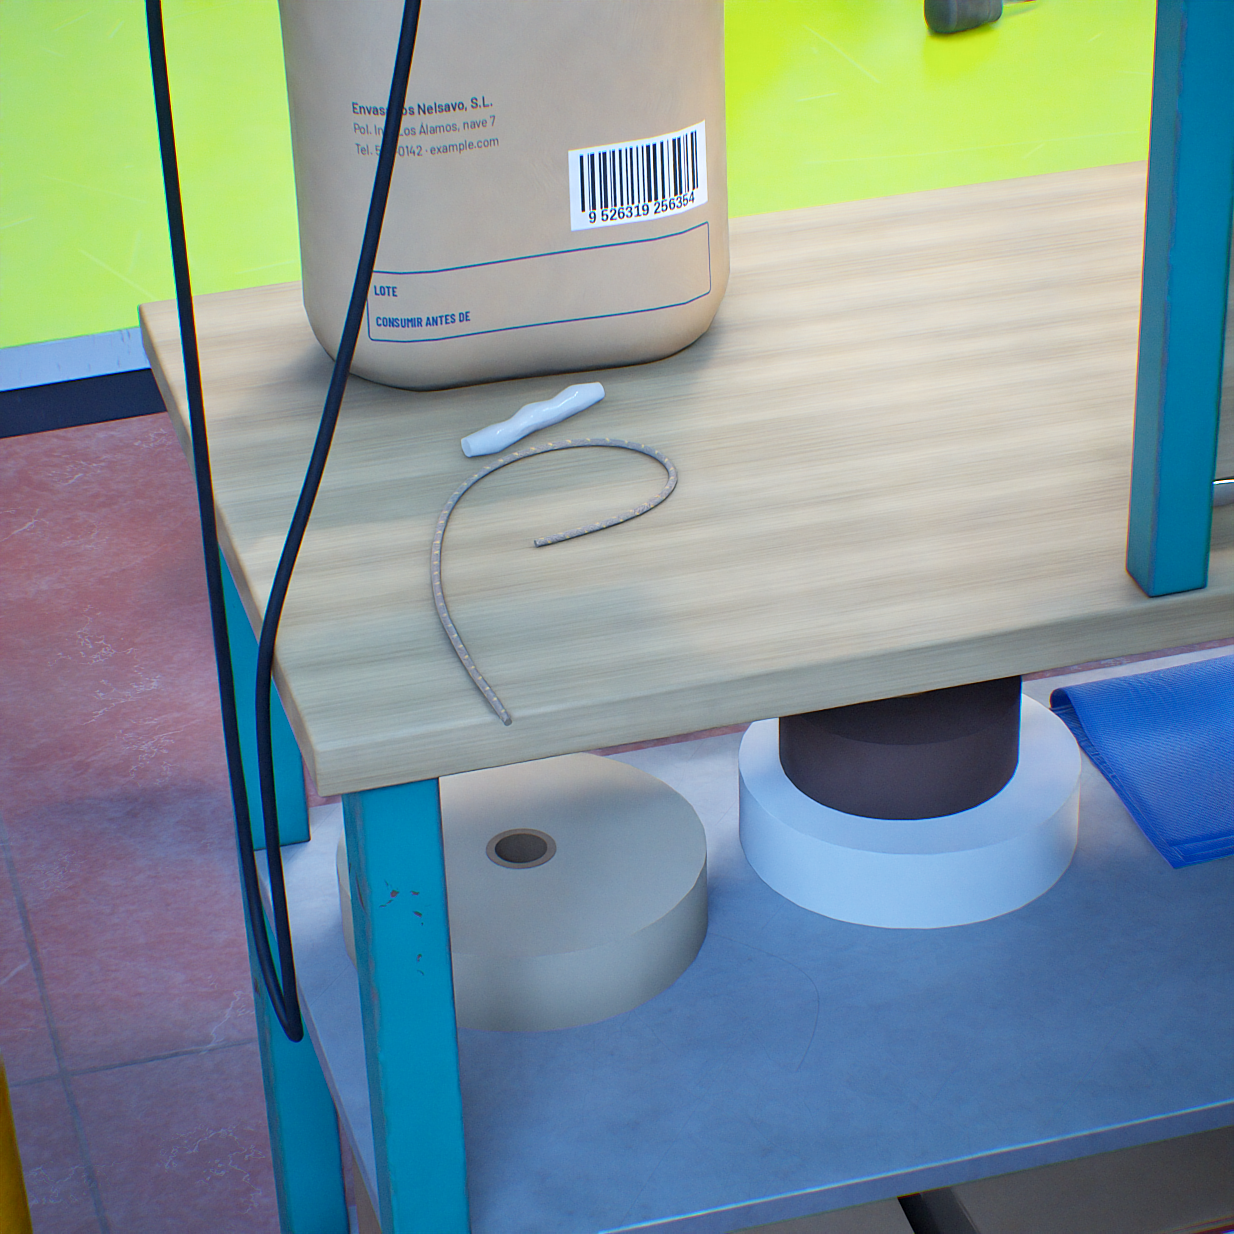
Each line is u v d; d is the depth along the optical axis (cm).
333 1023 199.3
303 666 165.6
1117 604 168.4
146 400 210.8
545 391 188.4
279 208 220.3
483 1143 190.1
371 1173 188.2
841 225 204.9
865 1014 198.7
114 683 321.5
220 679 175.3
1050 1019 197.9
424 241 181.9
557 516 177.0
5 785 307.8
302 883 210.9
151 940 288.0
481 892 200.5
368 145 179.3
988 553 172.8
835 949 204.0
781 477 179.8
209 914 290.8
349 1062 196.3
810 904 207.0
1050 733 212.7
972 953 203.3
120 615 331.6
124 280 212.2
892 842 203.6
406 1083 174.3
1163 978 200.7
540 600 170.1
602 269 185.7
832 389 187.7
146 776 308.4
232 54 242.0
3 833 301.5
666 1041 197.2
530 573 172.3
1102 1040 196.1
